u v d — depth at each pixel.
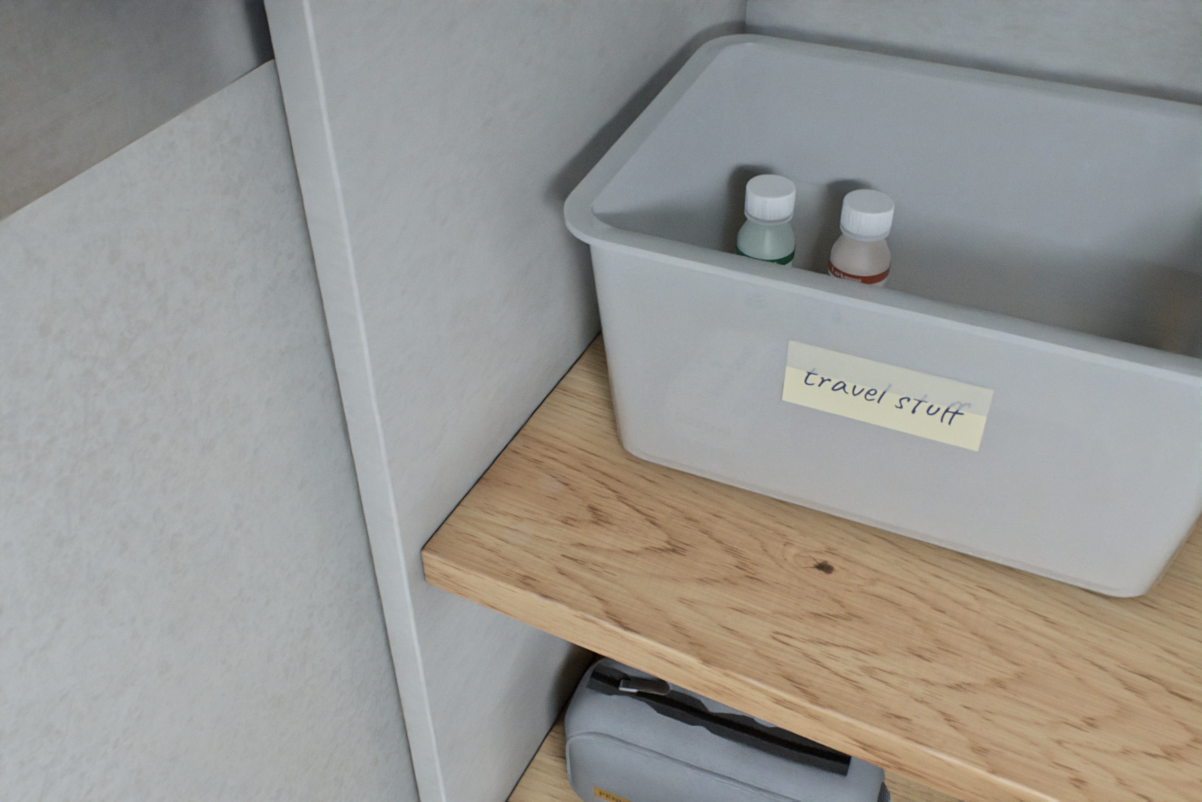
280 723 0.584
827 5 0.765
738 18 0.784
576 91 0.593
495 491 0.607
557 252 0.627
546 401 0.662
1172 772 0.477
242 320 0.470
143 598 0.463
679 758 0.711
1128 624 0.535
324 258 0.461
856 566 0.564
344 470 0.572
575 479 0.613
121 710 0.470
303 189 0.444
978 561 0.566
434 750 0.669
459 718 0.686
